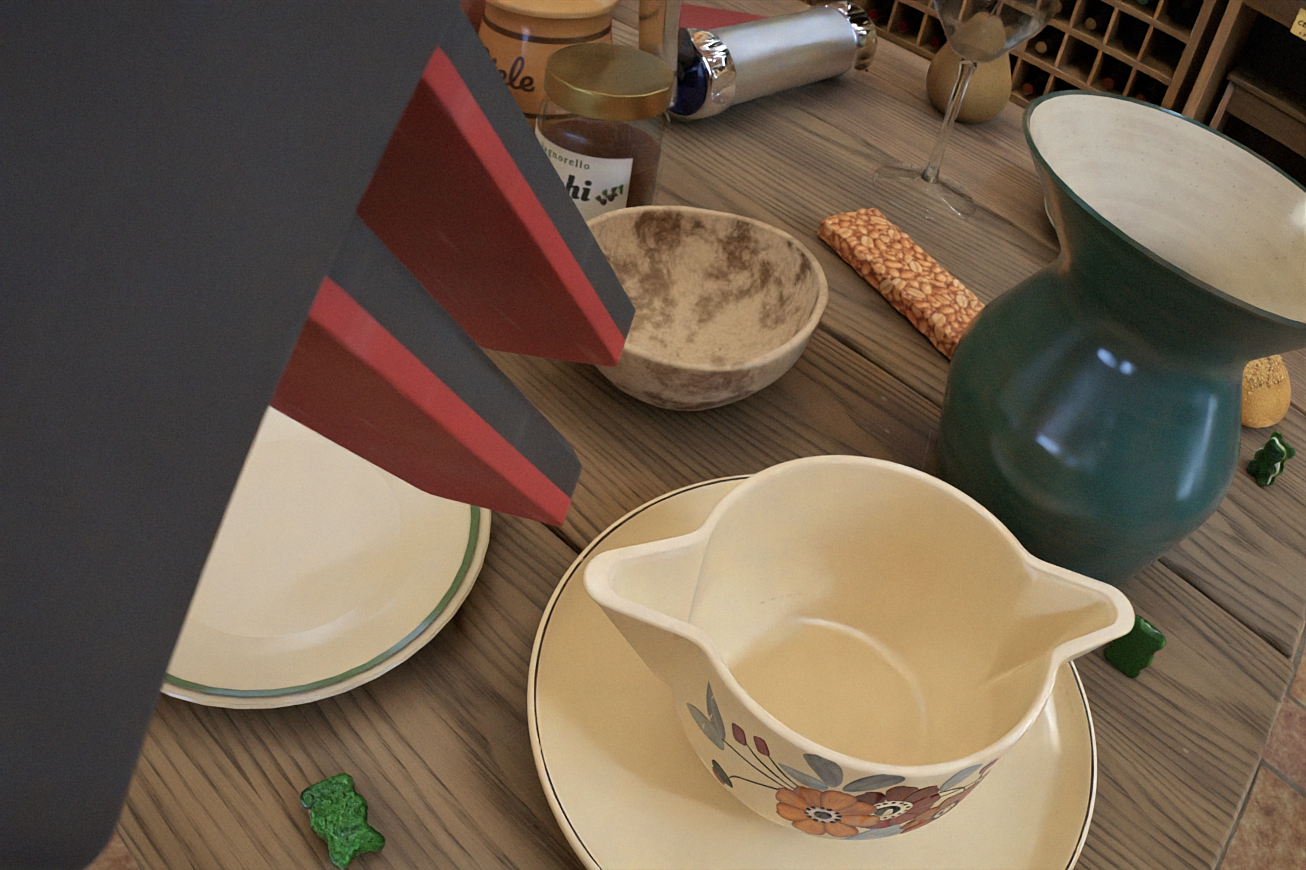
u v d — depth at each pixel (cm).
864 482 31.6
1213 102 219.7
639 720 31.5
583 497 39.2
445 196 8.4
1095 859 30.3
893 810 25.0
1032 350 35.3
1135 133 36.7
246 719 30.4
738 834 29.1
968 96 67.6
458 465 9.3
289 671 30.7
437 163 7.9
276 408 9.6
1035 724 32.6
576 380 44.1
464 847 28.5
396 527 36.3
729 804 29.7
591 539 37.8
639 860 27.6
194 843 27.1
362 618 33.0
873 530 33.1
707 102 60.1
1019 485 35.8
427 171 8.1
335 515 36.3
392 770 30.0
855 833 26.2
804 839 29.1
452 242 9.4
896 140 66.4
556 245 9.2
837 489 31.9
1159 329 30.3
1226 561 41.4
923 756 30.7
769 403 44.7
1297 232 33.8
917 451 43.8
